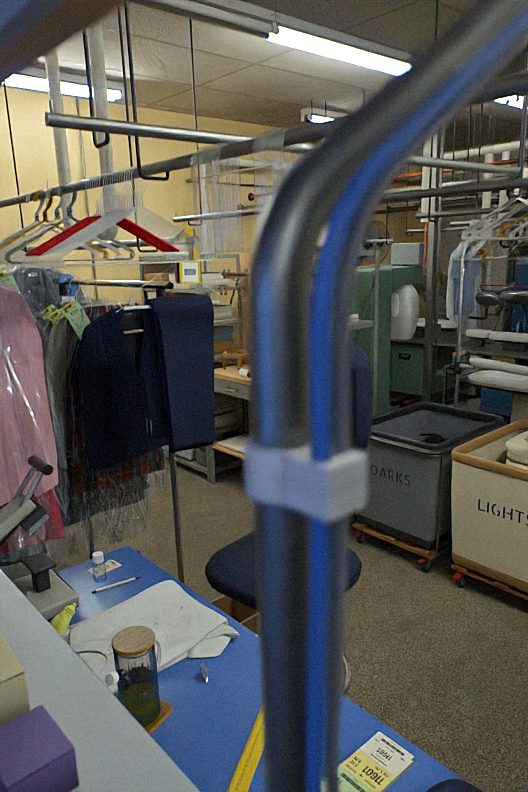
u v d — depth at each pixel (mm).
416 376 6313
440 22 3074
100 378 2318
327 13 2905
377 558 3452
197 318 2061
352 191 148
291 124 5463
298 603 181
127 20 1266
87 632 1435
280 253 156
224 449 4448
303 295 161
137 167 1339
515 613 2902
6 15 381
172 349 2000
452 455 2967
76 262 4486
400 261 4188
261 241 159
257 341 163
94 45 2730
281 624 182
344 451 162
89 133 4407
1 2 383
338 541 170
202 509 4184
